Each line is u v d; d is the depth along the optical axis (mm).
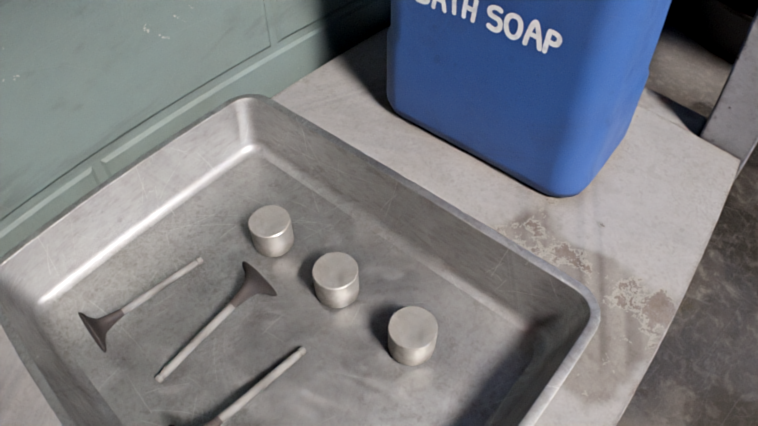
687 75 819
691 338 504
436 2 347
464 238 326
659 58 850
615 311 327
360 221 376
